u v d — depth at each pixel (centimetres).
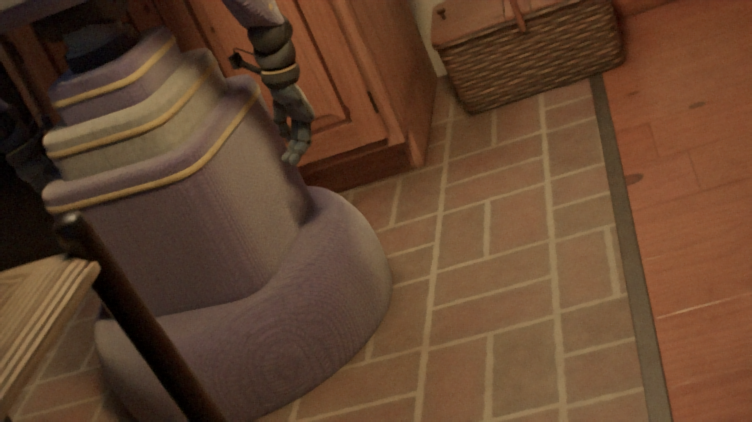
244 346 171.6
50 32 171.1
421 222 213.6
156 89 171.4
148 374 176.3
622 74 235.5
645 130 208.5
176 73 175.4
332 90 219.7
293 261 180.1
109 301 97.9
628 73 234.7
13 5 155.4
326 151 226.5
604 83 235.3
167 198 167.6
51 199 175.1
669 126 205.9
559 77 242.0
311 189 203.4
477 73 242.9
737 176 180.5
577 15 233.4
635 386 145.7
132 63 167.3
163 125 166.6
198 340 172.3
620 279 169.0
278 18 163.1
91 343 227.2
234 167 173.8
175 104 168.6
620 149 206.0
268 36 163.8
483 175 220.4
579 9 232.5
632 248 174.5
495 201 208.6
